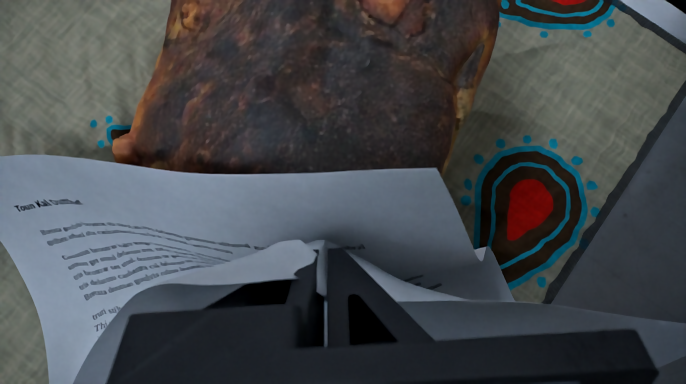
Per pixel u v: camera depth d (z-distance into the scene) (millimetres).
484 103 265
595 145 262
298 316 89
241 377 80
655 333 165
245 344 85
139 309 125
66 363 231
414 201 130
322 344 127
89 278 234
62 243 225
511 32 272
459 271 235
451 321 172
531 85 267
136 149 179
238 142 162
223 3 172
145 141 175
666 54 272
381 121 163
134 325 89
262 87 162
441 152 175
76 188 190
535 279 250
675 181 261
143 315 91
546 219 255
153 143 173
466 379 77
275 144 160
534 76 268
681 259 254
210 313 90
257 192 140
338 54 166
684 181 261
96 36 265
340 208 140
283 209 146
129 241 218
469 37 175
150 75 262
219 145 165
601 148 262
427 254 157
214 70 168
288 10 165
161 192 162
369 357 81
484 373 78
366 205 136
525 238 253
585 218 256
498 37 271
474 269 235
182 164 171
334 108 164
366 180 123
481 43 181
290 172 159
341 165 160
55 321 237
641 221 257
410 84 166
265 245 169
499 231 253
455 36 172
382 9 166
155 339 87
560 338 81
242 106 163
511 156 260
